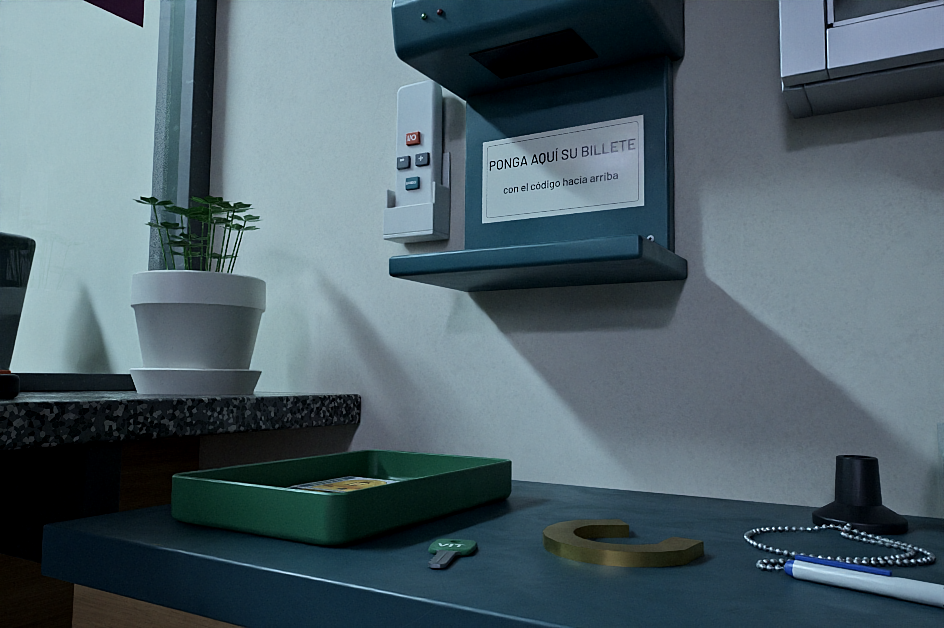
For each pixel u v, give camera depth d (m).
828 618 0.277
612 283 0.622
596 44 0.583
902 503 0.508
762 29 0.579
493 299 0.684
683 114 0.606
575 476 0.630
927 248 0.511
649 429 0.601
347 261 0.777
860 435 0.524
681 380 0.591
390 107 0.762
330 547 0.383
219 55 0.905
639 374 0.608
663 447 0.594
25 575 0.696
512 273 0.569
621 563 0.350
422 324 0.722
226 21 0.903
